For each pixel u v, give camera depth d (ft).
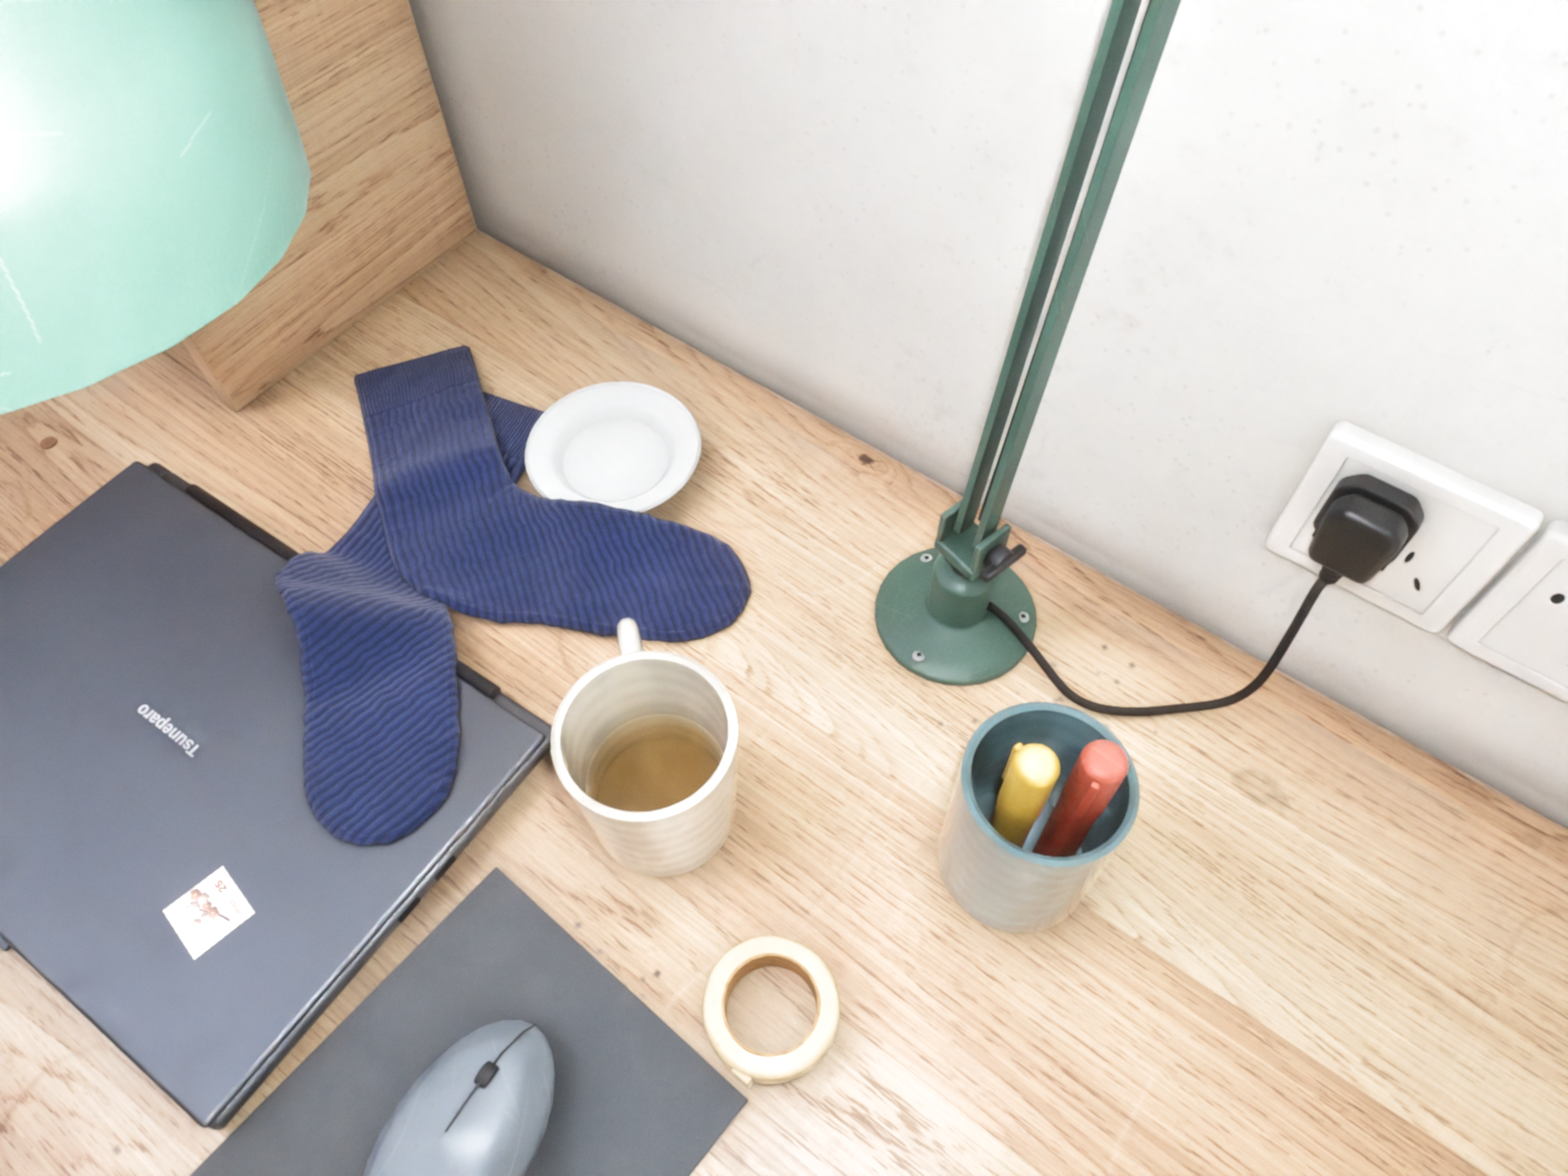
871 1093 1.558
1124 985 1.632
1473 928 1.670
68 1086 1.578
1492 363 1.325
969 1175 1.500
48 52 0.405
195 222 0.467
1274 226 1.375
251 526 2.042
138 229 0.442
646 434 2.205
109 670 1.871
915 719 1.873
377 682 1.832
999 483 1.632
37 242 0.411
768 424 2.236
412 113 2.251
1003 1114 1.541
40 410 2.286
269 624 1.916
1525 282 1.237
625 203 2.183
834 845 1.755
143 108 0.435
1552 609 1.481
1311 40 1.200
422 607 1.922
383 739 1.773
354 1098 1.555
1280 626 1.867
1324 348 1.450
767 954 1.606
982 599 1.857
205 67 0.465
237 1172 1.507
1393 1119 1.530
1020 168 1.549
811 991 1.634
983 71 1.477
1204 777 1.808
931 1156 1.513
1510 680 1.643
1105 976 1.640
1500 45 1.095
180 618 1.926
